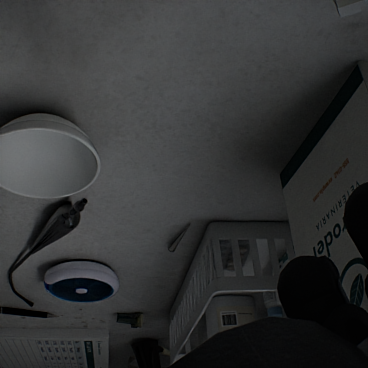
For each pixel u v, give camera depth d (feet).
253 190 1.716
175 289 2.323
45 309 2.429
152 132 1.441
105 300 2.374
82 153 1.396
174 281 2.251
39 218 1.755
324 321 0.378
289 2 1.110
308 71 1.291
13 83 1.241
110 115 1.370
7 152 1.372
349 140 1.279
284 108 1.400
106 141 1.455
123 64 1.228
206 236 1.860
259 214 1.845
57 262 2.030
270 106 1.390
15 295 2.276
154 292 2.334
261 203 1.786
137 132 1.435
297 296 0.395
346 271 1.237
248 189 1.709
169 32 1.160
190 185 1.664
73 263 1.984
